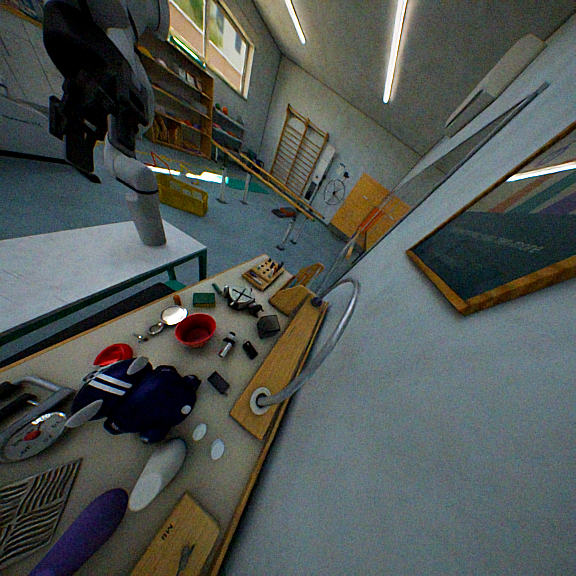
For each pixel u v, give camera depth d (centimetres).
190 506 27.1
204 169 332.3
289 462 31.9
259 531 26.2
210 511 29.1
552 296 16.3
